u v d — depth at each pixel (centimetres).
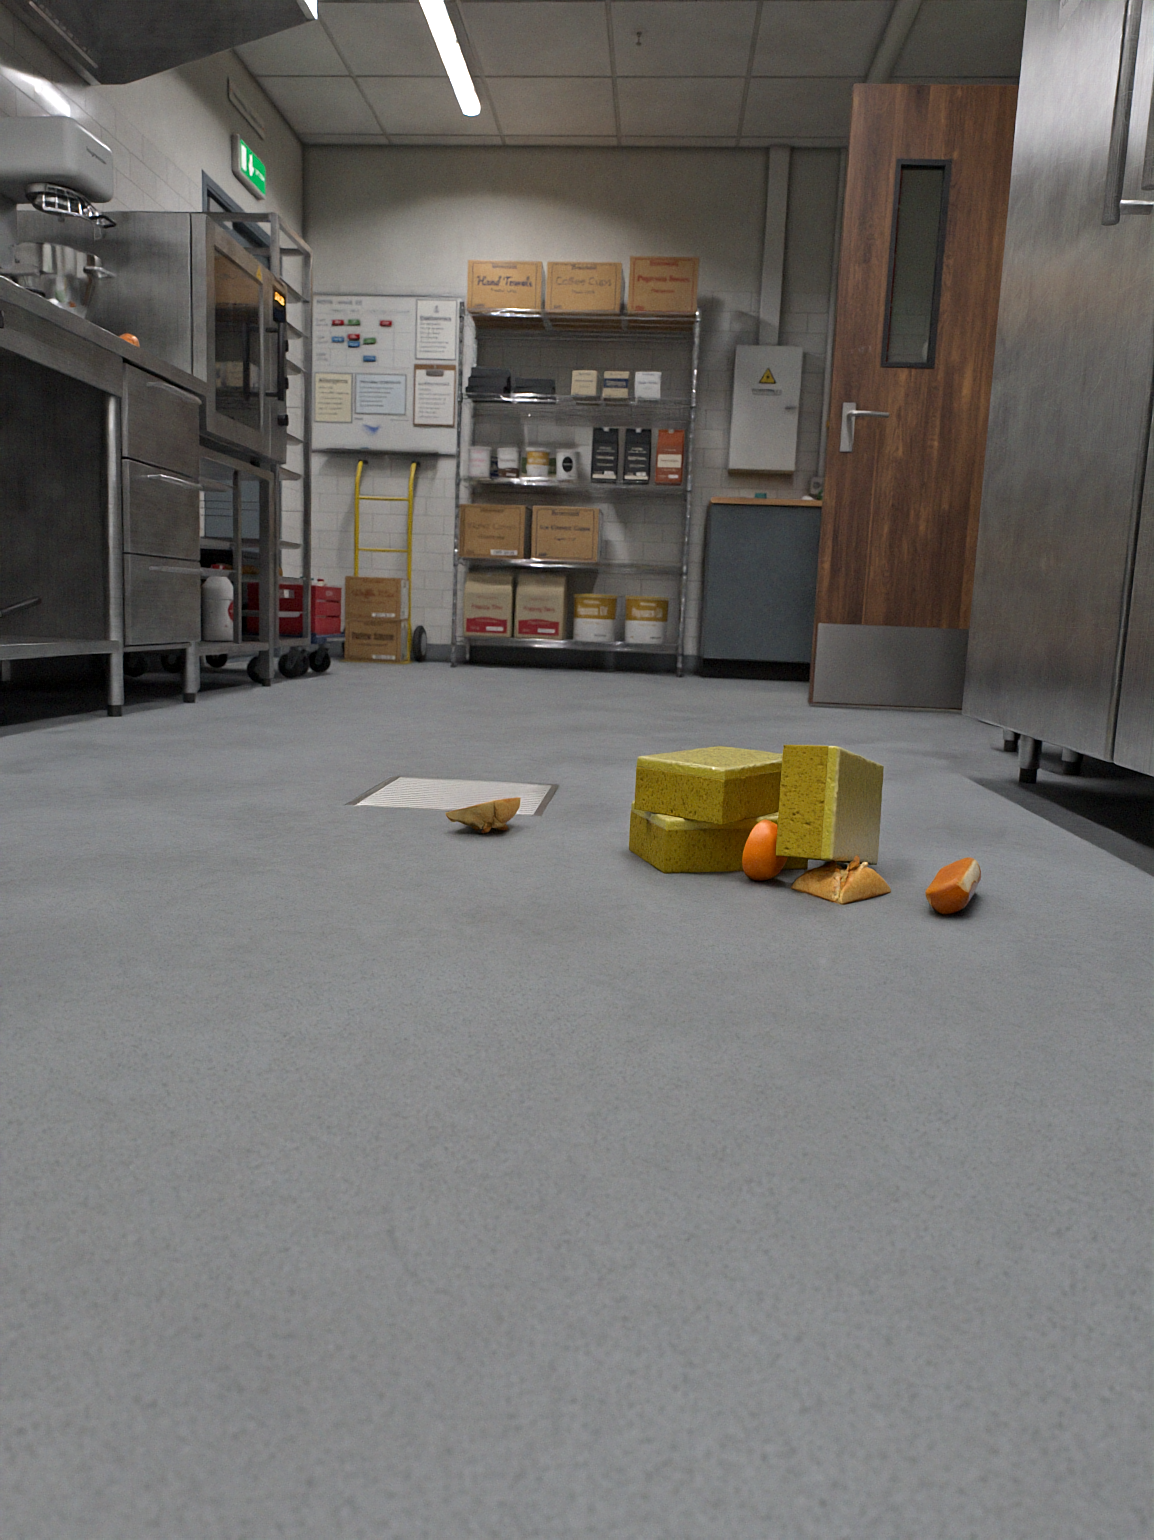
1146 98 146.0
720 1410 40.8
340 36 455.2
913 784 205.0
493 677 478.7
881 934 104.5
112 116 375.1
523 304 527.3
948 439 370.4
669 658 584.4
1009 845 150.4
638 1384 42.0
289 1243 50.3
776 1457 38.6
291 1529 34.8
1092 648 154.5
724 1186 56.9
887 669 382.2
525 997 83.5
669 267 519.2
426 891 113.5
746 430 552.2
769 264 549.6
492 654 592.2
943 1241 52.6
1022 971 94.9
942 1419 40.8
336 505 588.6
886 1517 36.2
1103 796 199.6
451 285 567.9
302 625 428.1
